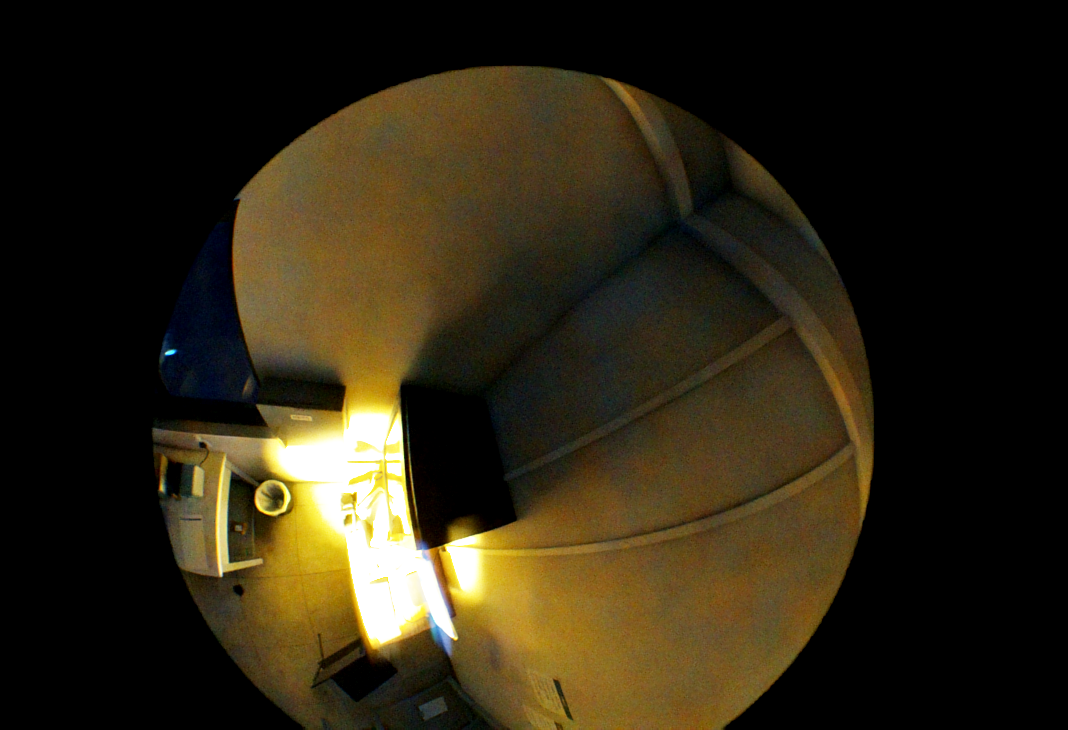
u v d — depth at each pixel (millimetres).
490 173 197
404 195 193
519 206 267
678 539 320
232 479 679
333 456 969
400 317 431
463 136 124
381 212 203
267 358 317
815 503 113
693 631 232
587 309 525
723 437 278
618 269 443
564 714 368
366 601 747
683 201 210
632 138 117
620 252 391
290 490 1092
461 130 113
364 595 759
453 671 1121
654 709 186
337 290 295
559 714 383
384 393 672
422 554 1108
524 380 705
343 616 923
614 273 454
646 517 381
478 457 700
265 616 474
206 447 350
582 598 461
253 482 773
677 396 341
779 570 140
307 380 459
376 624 705
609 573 421
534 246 358
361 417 748
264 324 246
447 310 463
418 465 533
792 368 164
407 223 242
